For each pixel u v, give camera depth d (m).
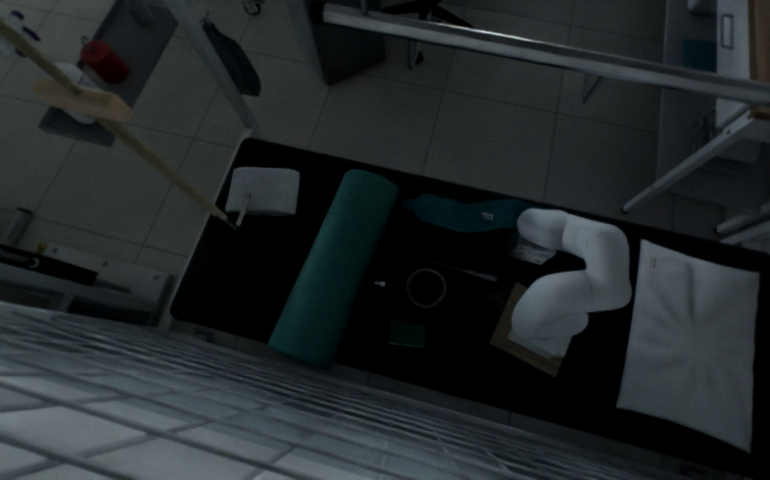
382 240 1.294
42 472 0.365
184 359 0.929
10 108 2.168
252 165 1.390
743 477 1.475
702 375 1.061
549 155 2.003
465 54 2.214
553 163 1.989
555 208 1.316
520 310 0.861
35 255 1.352
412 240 1.292
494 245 1.280
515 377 1.151
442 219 1.302
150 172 2.024
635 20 2.263
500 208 1.311
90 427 0.513
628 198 1.920
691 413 1.044
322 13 0.496
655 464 1.564
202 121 2.113
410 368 1.167
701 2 1.884
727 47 1.331
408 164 2.005
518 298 1.207
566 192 1.938
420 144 2.040
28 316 0.875
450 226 1.284
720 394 1.048
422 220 1.306
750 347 1.085
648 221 1.881
